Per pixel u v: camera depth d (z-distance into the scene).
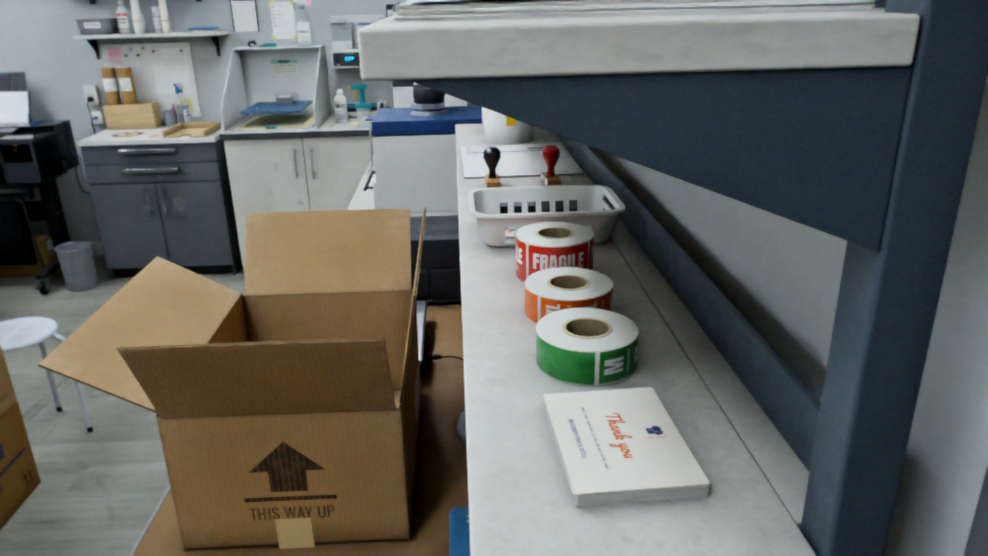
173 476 0.978
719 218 0.797
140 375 0.871
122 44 4.546
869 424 0.396
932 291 0.369
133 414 3.090
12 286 4.510
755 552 0.439
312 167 4.216
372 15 4.554
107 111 4.555
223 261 4.559
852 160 0.345
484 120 1.648
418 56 0.318
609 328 0.653
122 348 0.832
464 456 1.221
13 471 2.510
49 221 4.469
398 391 1.408
